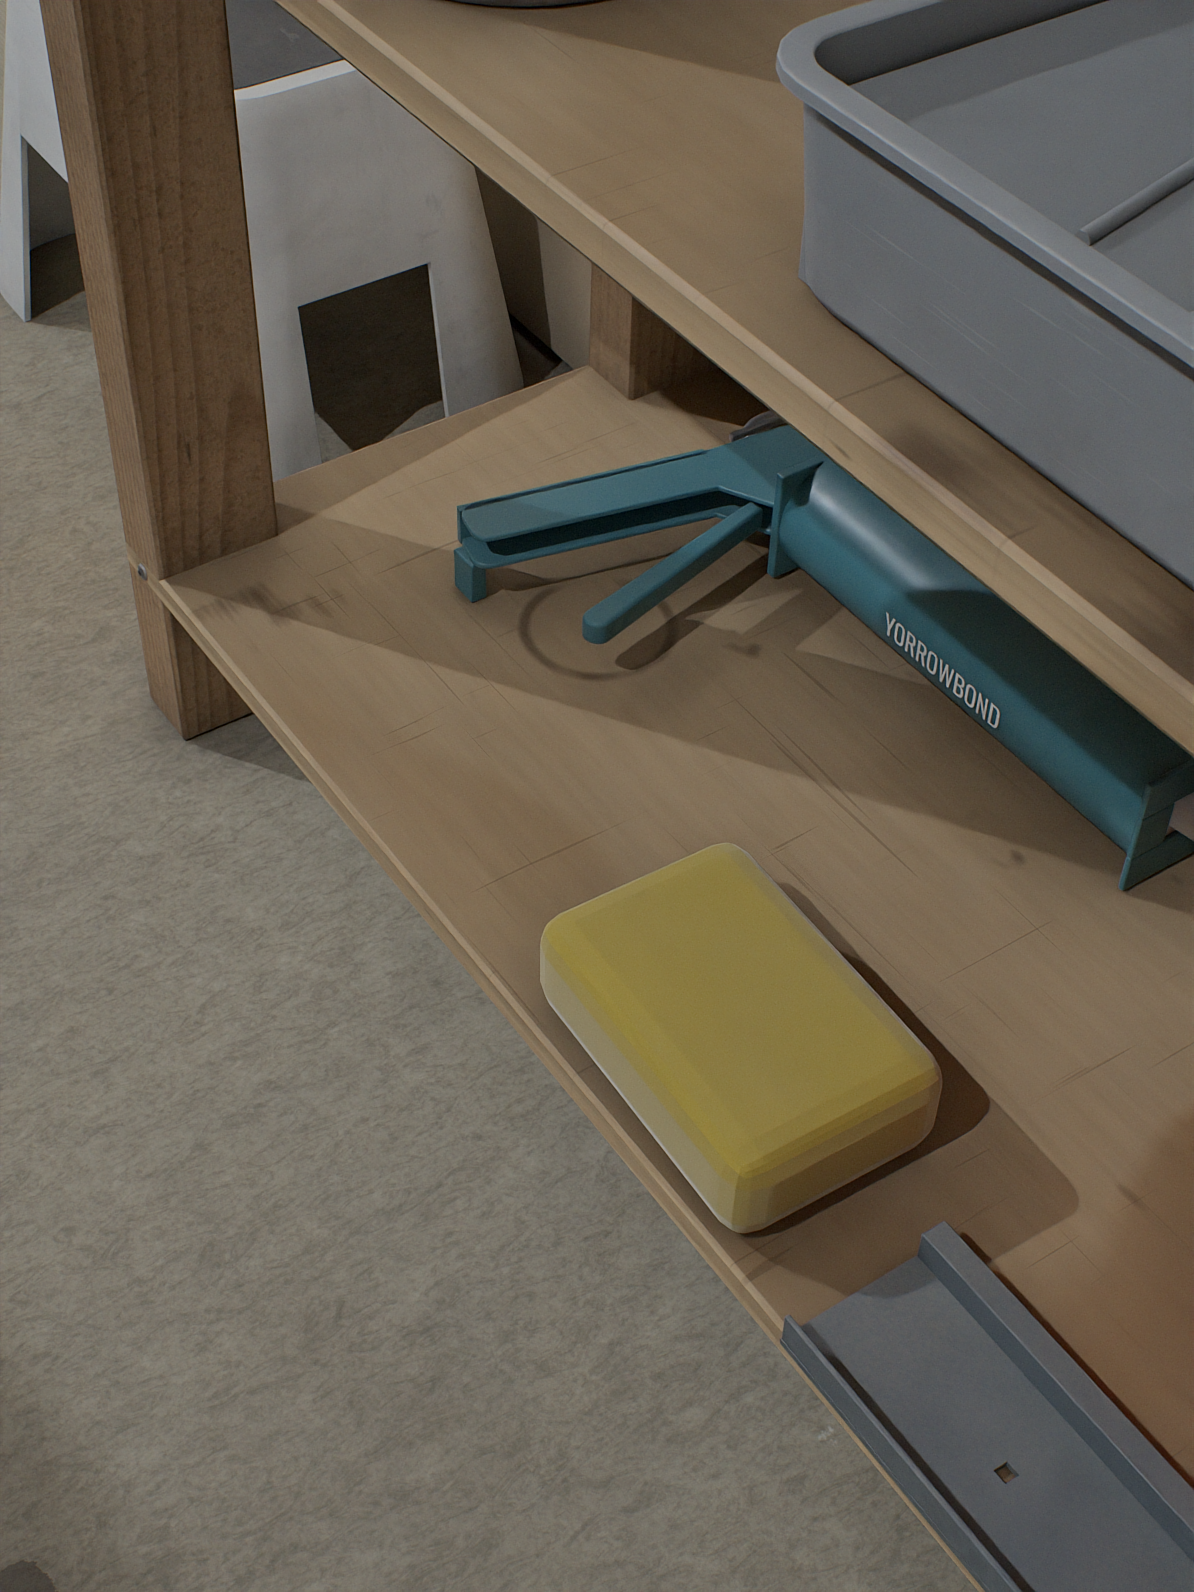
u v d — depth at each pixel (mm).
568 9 645
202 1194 895
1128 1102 812
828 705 957
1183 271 486
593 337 1115
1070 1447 712
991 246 469
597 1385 839
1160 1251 768
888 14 513
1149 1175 790
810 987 788
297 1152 910
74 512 1198
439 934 876
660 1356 848
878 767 931
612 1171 907
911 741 942
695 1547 795
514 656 974
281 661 969
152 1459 814
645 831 902
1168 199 501
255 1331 852
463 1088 935
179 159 879
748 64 624
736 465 1009
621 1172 907
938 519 494
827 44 507
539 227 1249
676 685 964
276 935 992
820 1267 760
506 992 842
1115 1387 731
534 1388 838
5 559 1169
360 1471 813
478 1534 797
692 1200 778
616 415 1100
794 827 906
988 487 491
